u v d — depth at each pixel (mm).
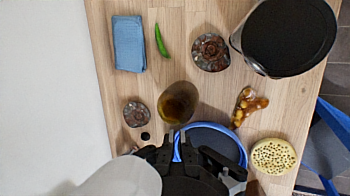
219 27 363
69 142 385
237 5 340
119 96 501
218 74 396
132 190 61
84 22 396
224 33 364
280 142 387
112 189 61
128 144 553
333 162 922
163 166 166
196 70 408
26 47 290
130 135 537
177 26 388
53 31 331
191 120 456
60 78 353
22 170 300
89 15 394
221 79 397
